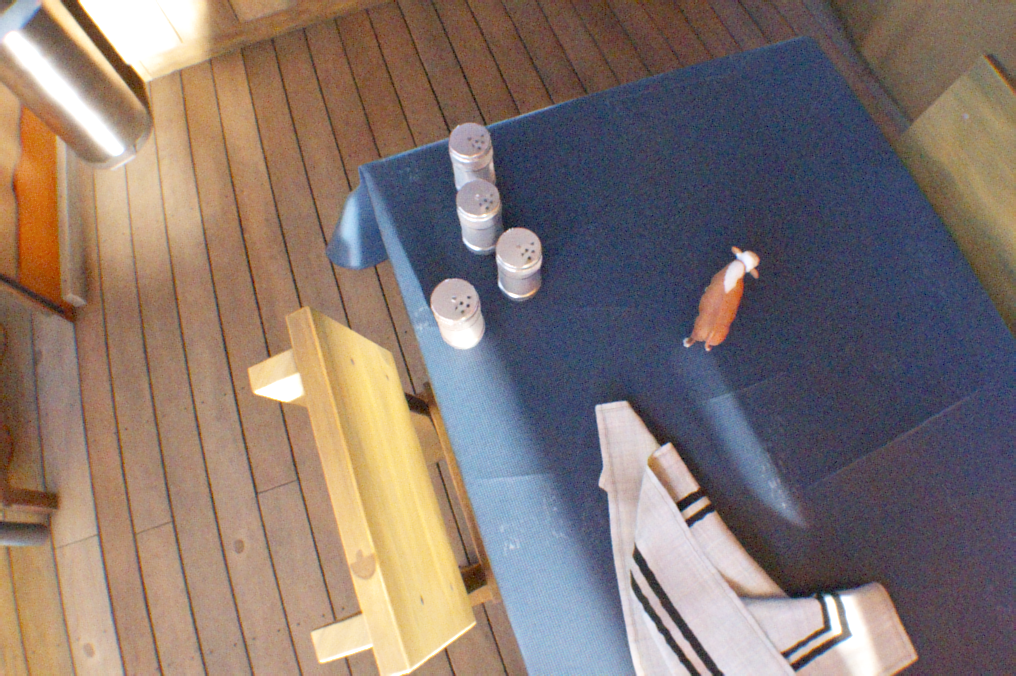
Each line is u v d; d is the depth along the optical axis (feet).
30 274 4.693
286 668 4.173
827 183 2.598
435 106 5.902
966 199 2.751
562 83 5.982
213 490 4.630
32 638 4.206
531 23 6.279
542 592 2.034
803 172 2.619
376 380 2.415
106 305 5.206
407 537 2.064
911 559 2.046
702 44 6.153
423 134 5.785
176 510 4.575
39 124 5.427
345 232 3.135
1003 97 2.433
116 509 4.576
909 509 2.108
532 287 2.328
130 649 4.203
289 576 4.403
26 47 4.245
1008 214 2.567
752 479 2.162
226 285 5.255
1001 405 2.232
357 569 1.779
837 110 2.736
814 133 2.694
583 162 2.649
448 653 4.270
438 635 1.958
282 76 6.174
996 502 2.104
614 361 2.327
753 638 1.911
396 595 1.796
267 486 4.641
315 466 4.692
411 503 2.232
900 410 2.239
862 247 2.486
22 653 4.160
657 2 6.376
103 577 4.388
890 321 2.367
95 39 6.408
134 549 4.467
